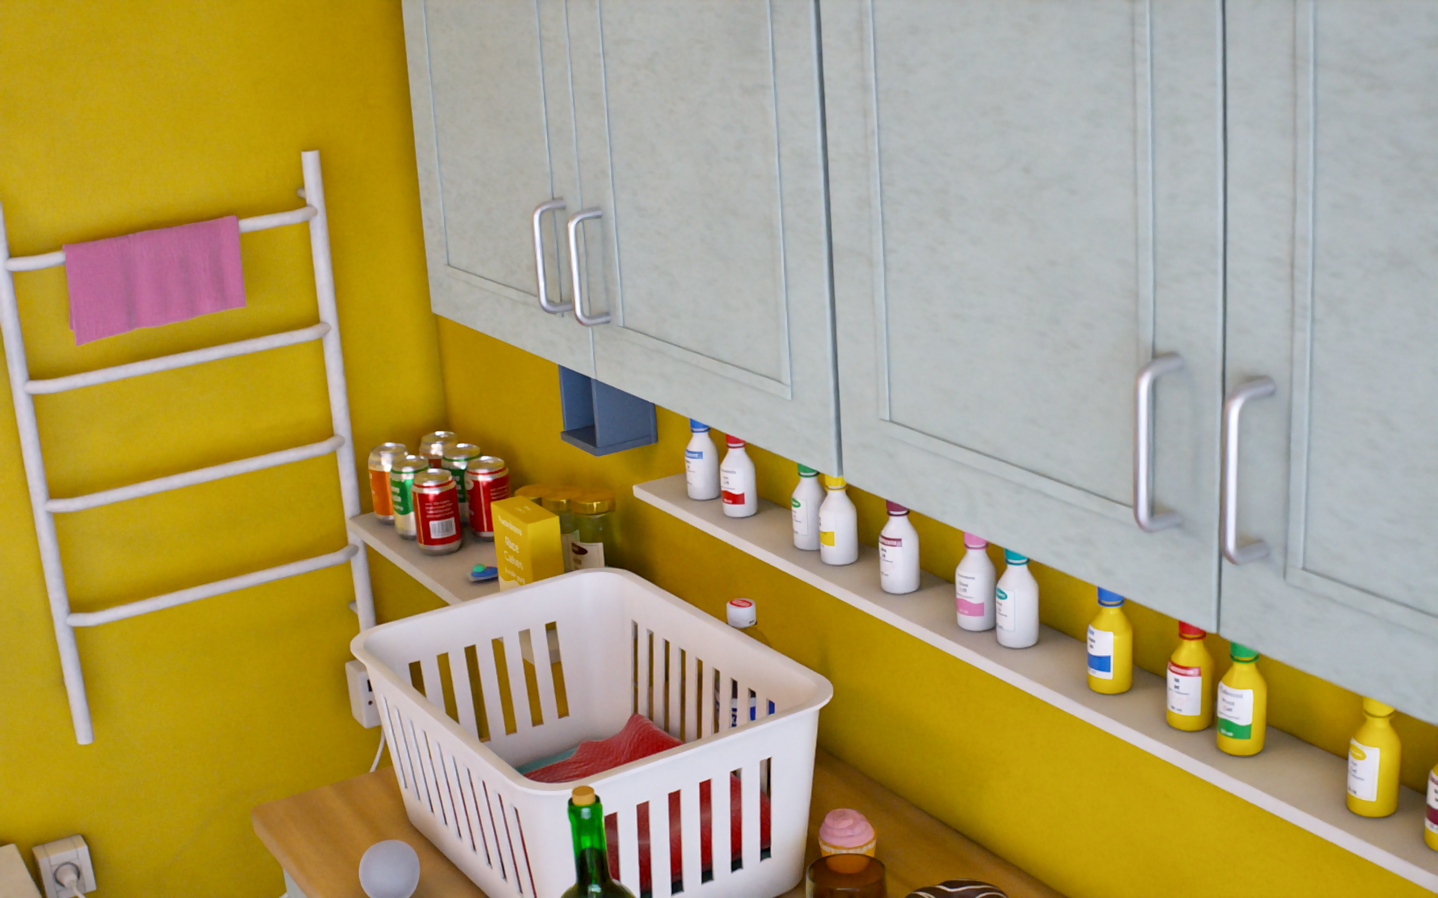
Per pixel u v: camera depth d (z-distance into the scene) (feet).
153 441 9.014
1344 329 3.224
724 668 6.549
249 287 9.114
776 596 7.261
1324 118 3.159
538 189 5.904
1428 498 3.135
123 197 8.668
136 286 8.481
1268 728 5.033
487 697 6.992
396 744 6.777
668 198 5.202
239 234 9.025
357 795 7.014
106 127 8.547
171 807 9.474
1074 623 5.719
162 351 8.941
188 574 9.262
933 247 4.212
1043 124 3.801
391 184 9.403
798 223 4.666
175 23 8.614
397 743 6.565
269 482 9.397
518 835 5.759
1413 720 4.598
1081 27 3.639
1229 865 5.312
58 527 8.840
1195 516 3.656
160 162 8.728
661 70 5.087
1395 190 3.059
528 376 8.837
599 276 5.663
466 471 8.840
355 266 9.396
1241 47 3.289
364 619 9.596
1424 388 3.095
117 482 8.957
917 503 4.477
